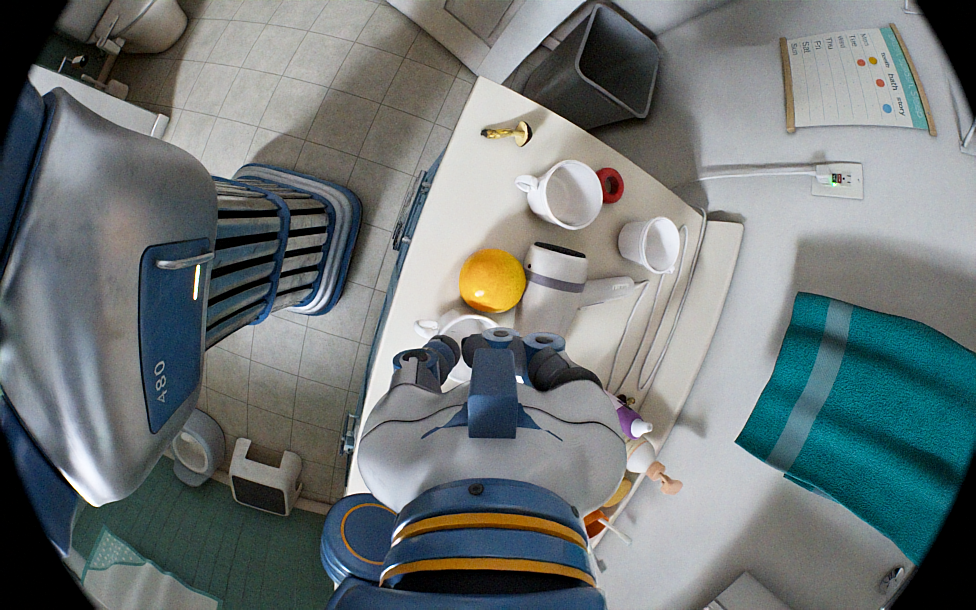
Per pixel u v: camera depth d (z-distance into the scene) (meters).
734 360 0.456
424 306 0.425
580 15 0.928
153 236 0.152
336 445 1.261
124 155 0.102
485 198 0.423
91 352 0.085
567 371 0.136
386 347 0.419
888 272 0.199
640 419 0.402
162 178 0.154
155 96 0.670
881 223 0.214
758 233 0.463
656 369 0.597
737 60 0.521
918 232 0.137
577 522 0.069
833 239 0.309
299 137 0.993
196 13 0.621
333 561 0.132
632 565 0.450
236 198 0.398
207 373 1.009
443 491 0.072
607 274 0.508
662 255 0.480
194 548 0.565
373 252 1.175
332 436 1.248
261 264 0.515
